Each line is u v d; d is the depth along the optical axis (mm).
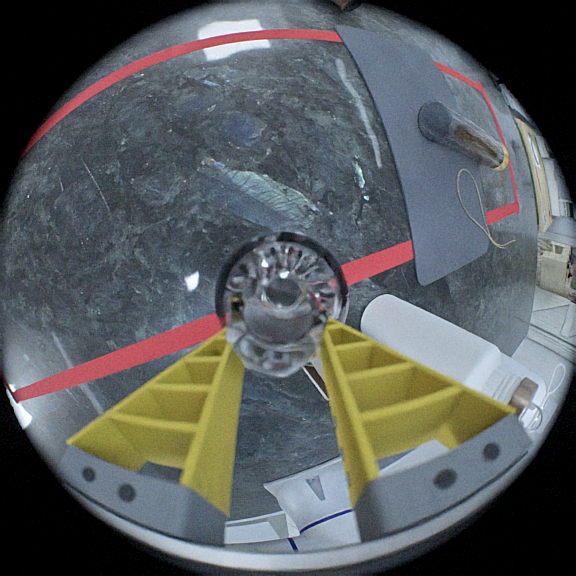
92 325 218
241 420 303
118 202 197
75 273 198
